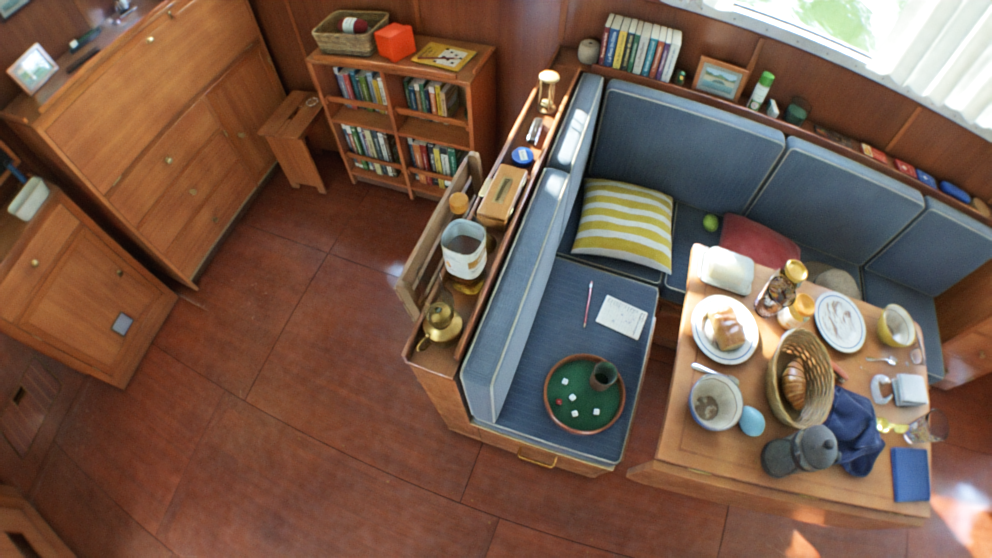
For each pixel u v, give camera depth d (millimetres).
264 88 1951
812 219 1394
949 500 1312
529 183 1066
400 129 1803
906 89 1014
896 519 776
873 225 1278
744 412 897
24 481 1341
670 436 919
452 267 864
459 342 857
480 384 855
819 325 1030
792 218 1434
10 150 1030
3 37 896
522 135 1206
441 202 1026
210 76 1594
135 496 1394
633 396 1252
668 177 1531
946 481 1361
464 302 940
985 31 716
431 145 1873
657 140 1411
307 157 1978
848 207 1274
